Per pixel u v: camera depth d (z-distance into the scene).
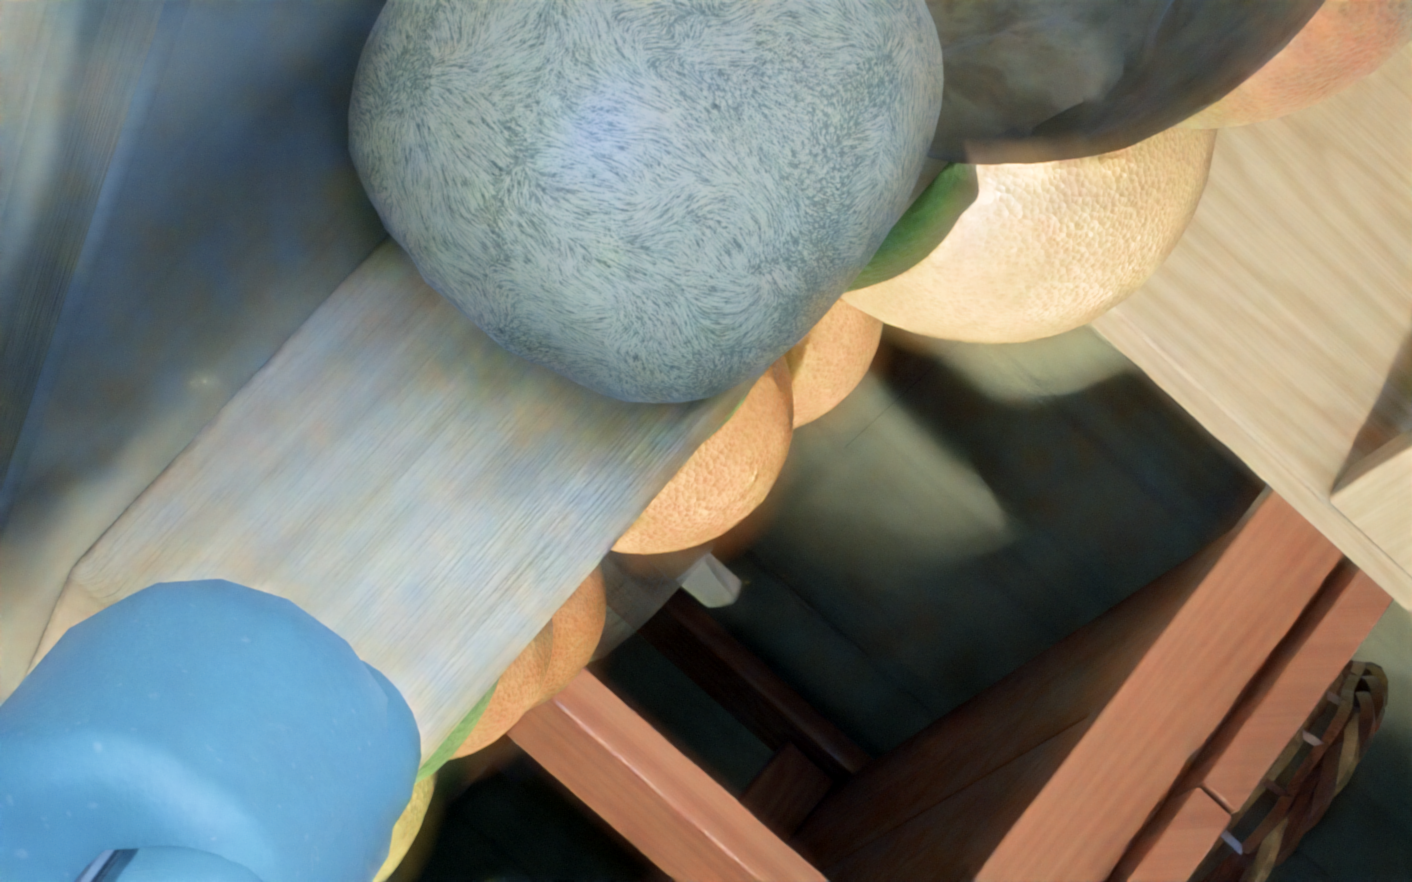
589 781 1.268
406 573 0.444
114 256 0.284
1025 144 0.342
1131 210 0.659
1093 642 1.775
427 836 2.960
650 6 0.284
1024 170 0.647
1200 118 0.583
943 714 2.116
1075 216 0.653
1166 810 1.321
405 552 0.445
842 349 0.909
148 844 0.185
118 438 0.375
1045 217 0.652
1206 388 1.209
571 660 1.027
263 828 0.187
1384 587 1.233
